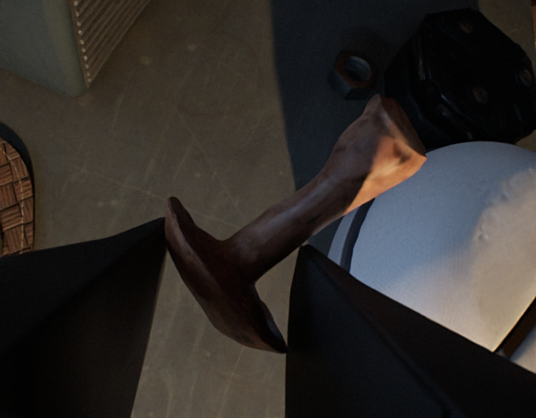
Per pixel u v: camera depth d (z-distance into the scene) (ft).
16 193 0.776
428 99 0.898
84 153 0.845
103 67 0.907
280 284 0.858
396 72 1.003
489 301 0.466
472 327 0.462
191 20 0.990
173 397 0.754
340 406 0.198
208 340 0.798
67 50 0.691
